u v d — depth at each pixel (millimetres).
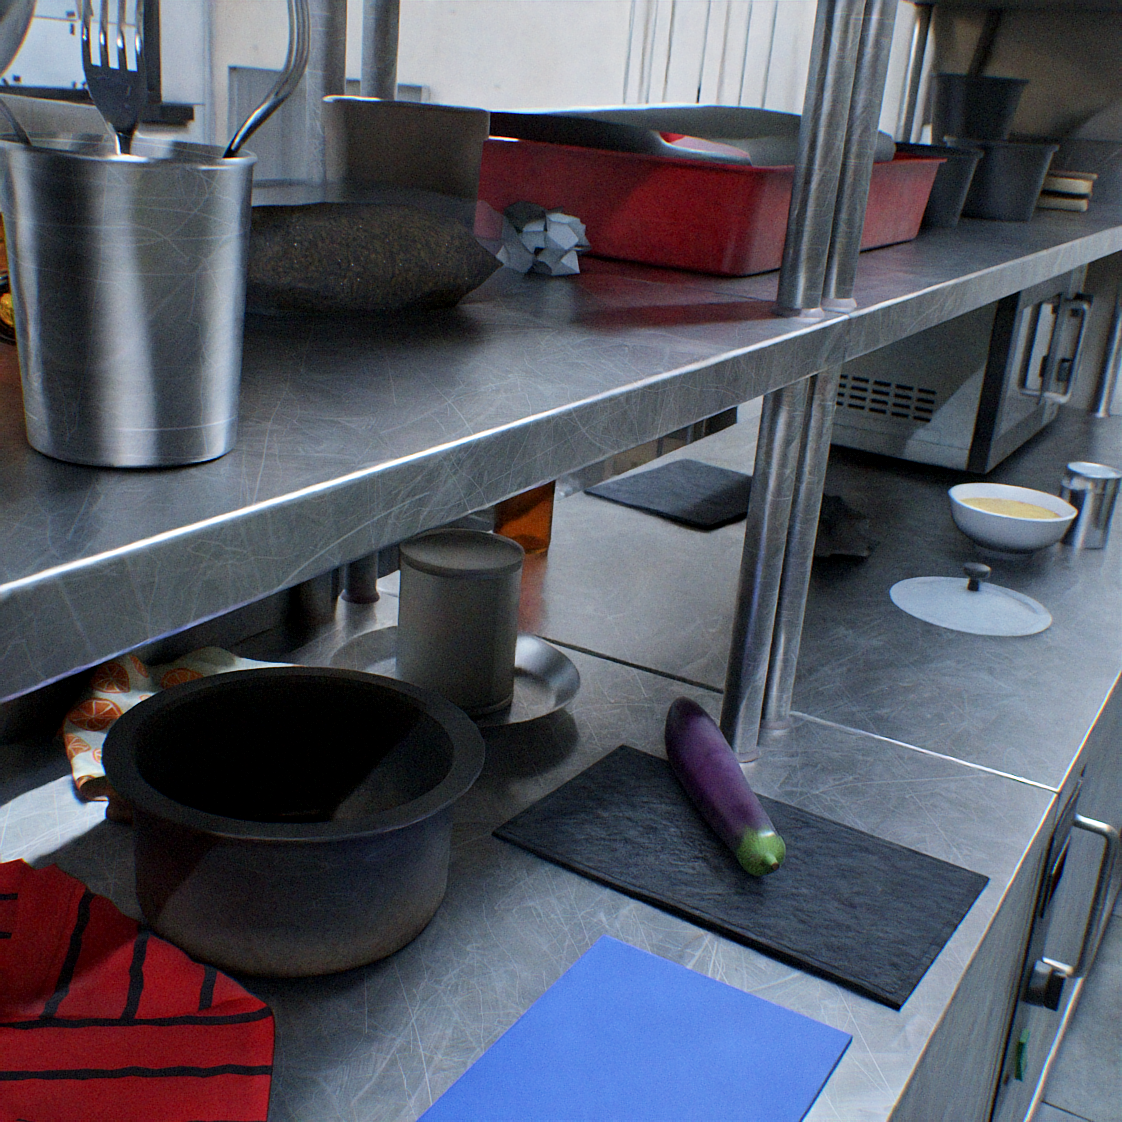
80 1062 752
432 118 1032
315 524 541
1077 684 1361
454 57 3093
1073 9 2386
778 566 1099
